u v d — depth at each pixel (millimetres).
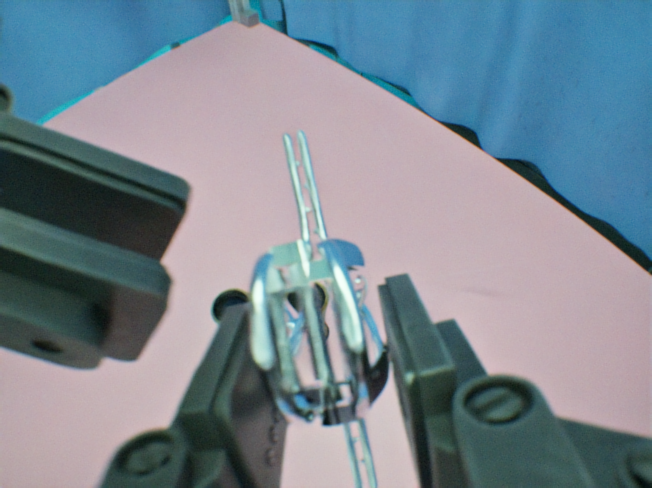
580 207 465
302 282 76
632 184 395
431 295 419
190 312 427
